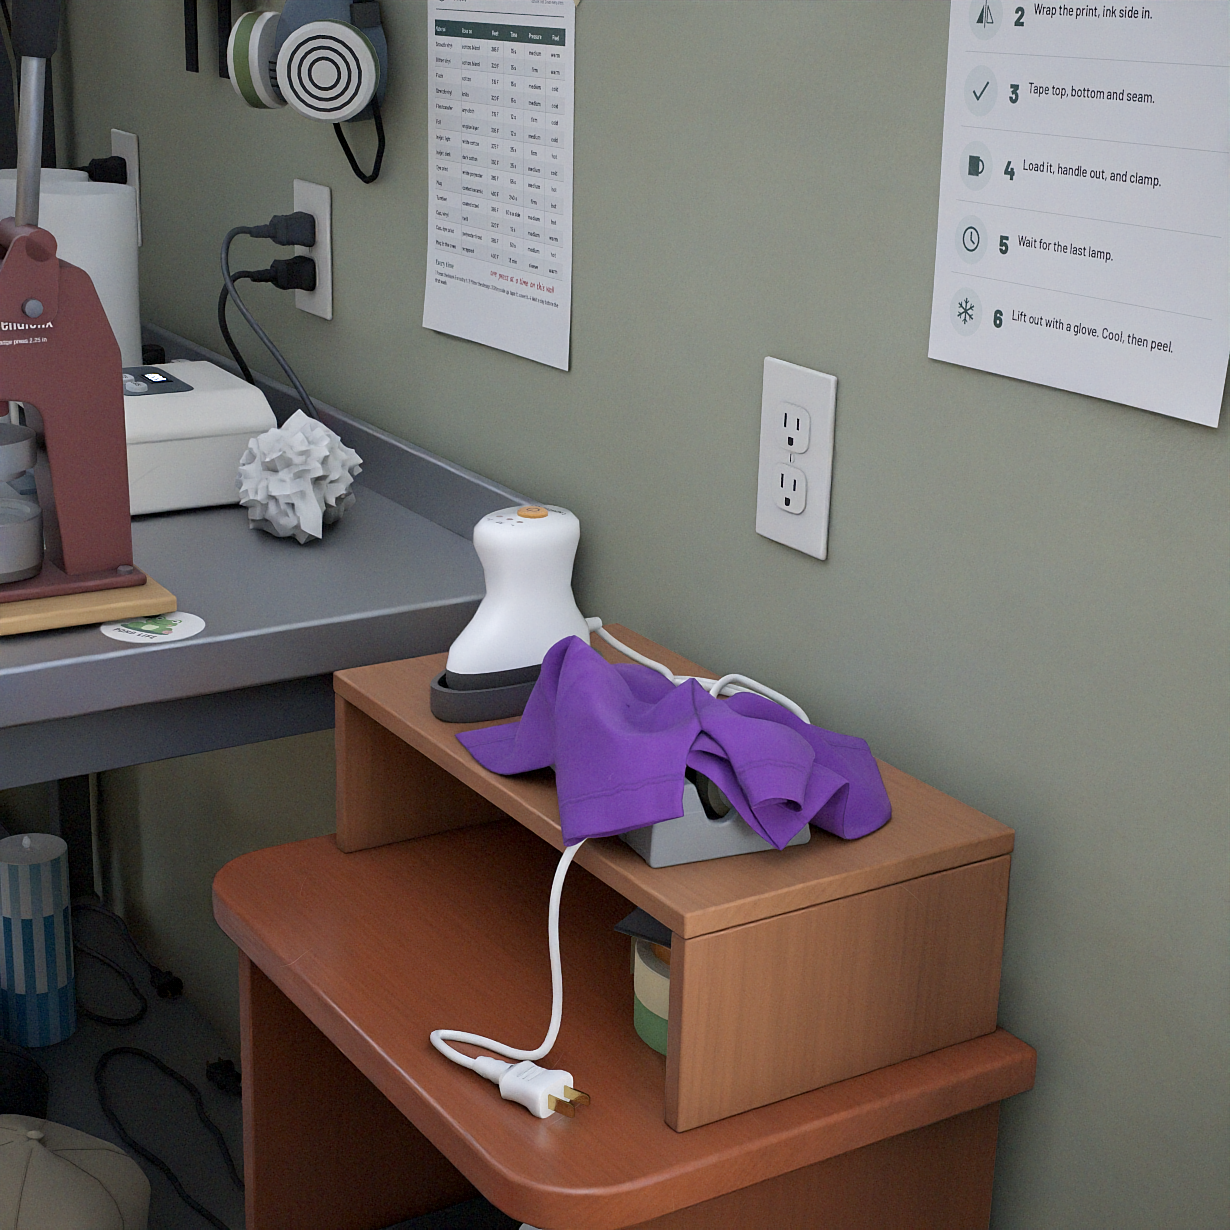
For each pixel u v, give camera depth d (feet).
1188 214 3.377
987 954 3.838
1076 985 3.847
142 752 4.656
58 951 7.130
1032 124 3.639
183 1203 6.343
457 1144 3.557
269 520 5.250
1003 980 4.016
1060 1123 3.935
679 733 3.602
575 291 4.971
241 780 7.223
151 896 8.201
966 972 3.821
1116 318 3.536
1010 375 3.762
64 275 4.529
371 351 5.925
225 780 7.352
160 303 7.248
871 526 4.163
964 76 3.765
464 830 4.702
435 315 5.540
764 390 4.370
